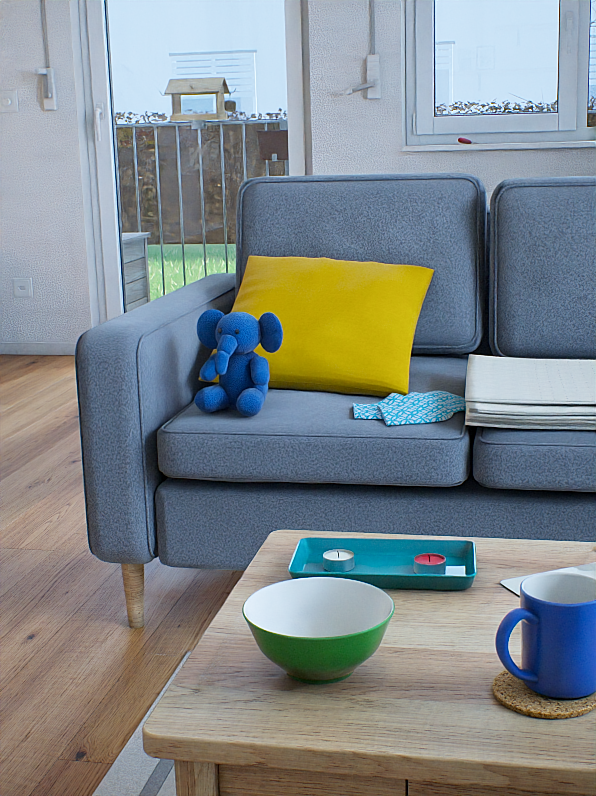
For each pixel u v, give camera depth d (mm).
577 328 2438
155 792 1683
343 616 1189
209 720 1050
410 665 1146
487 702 1068
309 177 2594
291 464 2041
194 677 1134
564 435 1966
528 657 1067
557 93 4626
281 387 2285
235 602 1313
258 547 2122
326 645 1063
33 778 1740
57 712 1938
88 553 2674
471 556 1388
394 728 1027
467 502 2026
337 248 2555
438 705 1065
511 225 2426
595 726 1020
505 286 2465
